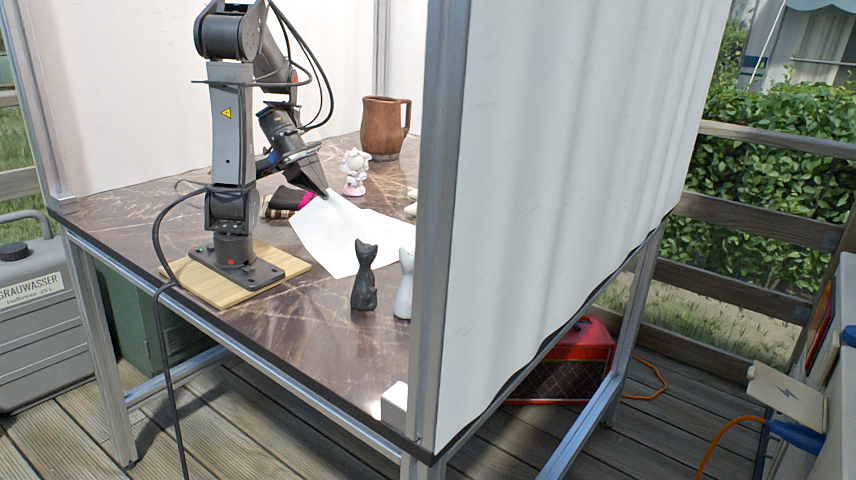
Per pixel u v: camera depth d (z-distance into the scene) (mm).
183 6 1281
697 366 1999
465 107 436
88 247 1101
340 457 1544
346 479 1476
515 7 451
